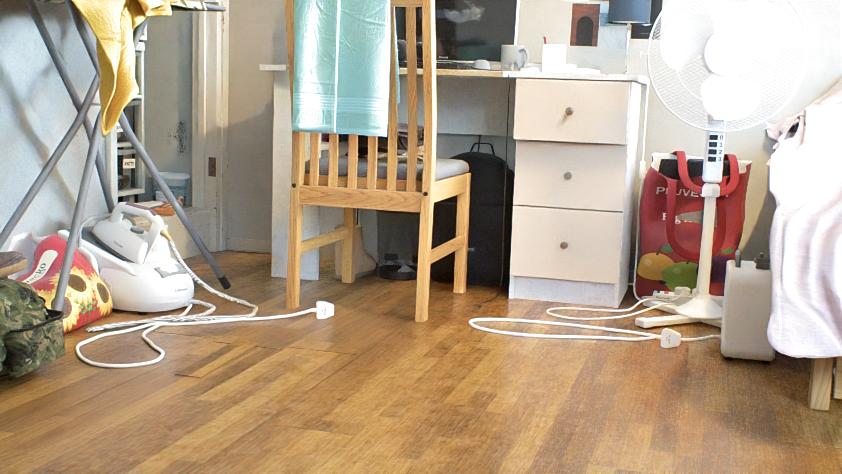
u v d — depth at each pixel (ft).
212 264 10.200
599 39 11.482
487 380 7.458
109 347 8.012
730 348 8.248
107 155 10.485
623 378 7.646
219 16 12.549
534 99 10.017
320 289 10.703
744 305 8.173
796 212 6.616
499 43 11.396
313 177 9.572
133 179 13.040
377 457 5.786
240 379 7.253
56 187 9.742
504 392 7.167
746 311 8.174
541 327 9.277
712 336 8.804
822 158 6.953
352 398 6.896
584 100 9.879
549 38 11.641
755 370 8.020
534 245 10.374
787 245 6.563
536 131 10.052
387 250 11.807
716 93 9.097
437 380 7.410
